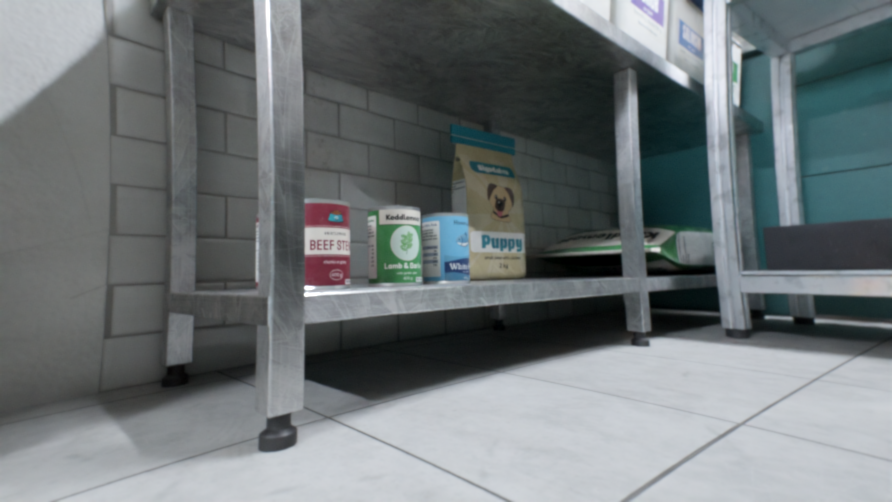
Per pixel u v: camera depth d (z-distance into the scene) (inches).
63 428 20.81
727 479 13.87
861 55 55.14
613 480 13.50
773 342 39.06
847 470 15.04
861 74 54.99
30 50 26.45
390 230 23.27
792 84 53.38
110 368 27.10
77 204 26.89
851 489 13.84
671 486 13.27
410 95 41.66
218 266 31.10
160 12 29.31
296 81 17.65
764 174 60.15
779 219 53.15
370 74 37.30
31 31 26.58
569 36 32.52
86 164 27.31
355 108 39.67
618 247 44.43
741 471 14.44
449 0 27.88
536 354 33.15
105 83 28.28
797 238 40.76
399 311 20.17
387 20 29.77
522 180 55.27
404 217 23.49
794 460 15.48
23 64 26.21
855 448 16.84
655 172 69.59
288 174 17.09
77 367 26.41
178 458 16.23
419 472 14.03
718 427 18.14
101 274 27.28
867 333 45.69
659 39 43.67
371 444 16.38
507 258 39.22
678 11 47.39
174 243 27.45
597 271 50.31
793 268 40.89
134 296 28.00
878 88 54.03
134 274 28.07
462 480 13.45
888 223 37.16
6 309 24.91
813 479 14.25
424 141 44.77
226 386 26.28
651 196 69.84
